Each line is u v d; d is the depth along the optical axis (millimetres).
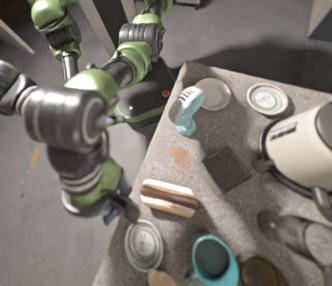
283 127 438
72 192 241
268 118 550
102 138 245
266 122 547
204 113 608
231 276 380
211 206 491
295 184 457
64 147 209
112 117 384
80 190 242
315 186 411
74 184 236
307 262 404
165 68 1479
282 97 551
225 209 480
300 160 388
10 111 357
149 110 1350
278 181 478
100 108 228
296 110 541
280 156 440
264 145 510
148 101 1385
